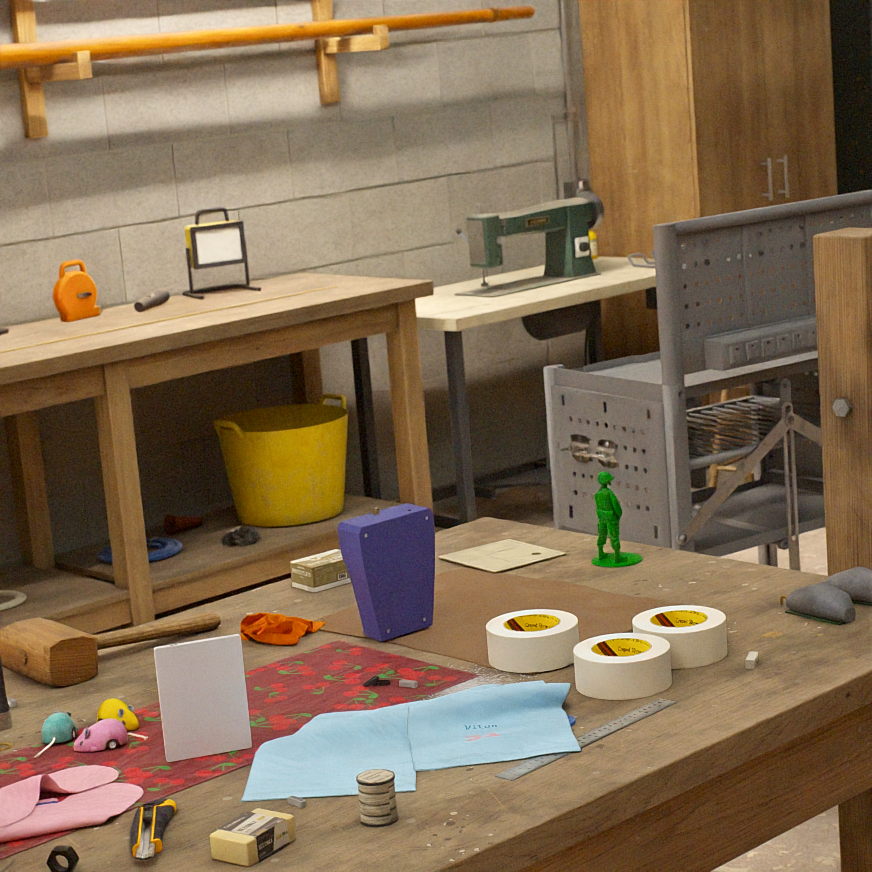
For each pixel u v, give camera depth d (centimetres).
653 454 437.6
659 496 438.5
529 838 228.5
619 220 744.7
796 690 265.2
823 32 755.9
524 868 236.1
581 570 328.8
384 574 297.7
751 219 437.5
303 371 652.2
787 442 451.9
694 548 452.8
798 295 449.2
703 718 257.8
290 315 580.3
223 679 257.4
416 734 257.3
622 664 266.0
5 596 561.4
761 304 443.3
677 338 429.4
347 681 283.1
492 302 645.6
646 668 266.7
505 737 253.5
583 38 740.3
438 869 219.4
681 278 429.6
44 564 592.5
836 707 266.1
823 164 763.2
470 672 283.0
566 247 683.7
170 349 553.3
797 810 271.2
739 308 439.8
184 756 257.7
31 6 583.9
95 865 227.7
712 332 436.3
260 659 296.5
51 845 234.4
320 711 271.7
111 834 236.1
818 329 339.0
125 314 596.5
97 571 579.8
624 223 743.2
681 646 276.7
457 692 267.5
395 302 607.0
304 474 607.5
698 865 257.9
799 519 469.5
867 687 270.5
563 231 683.6
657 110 721.9
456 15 675.4
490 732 257.0
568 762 246.8
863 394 335.0
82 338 556.0
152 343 549.1
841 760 277.0
